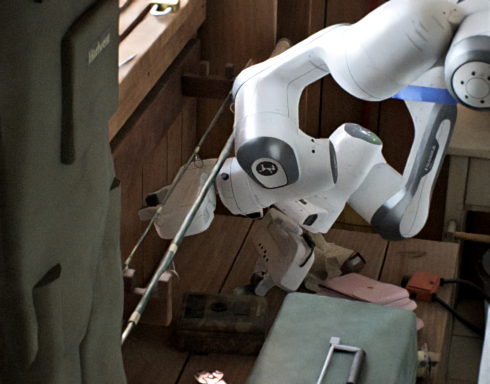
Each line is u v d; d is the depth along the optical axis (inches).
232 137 81.99
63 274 49.80
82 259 50.88
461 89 68.46
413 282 92.49
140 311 64.15
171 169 97.02
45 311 48.18
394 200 87.25
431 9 70.19
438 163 87.55
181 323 84.58
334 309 76.04
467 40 68.28
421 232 140.63
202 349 85.28
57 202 47.92
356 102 135.96
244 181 81.59
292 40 113.33
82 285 51.20
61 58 45.61
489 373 81.91
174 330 87.75
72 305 50.53
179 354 85.23
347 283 89.51
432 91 85.71
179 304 90.70
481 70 67.49
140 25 83.34
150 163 91.05
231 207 82.48
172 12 85.60
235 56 98.30
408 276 93.09
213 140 101.55
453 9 71.13
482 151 117.19
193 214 73.08
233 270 95.05
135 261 90.23
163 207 82.40
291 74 79.57
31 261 47.17
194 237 99.32
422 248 98.84
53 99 45.49
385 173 89.06
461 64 67.89
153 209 83.58
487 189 119.04
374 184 88.57
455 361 131.05
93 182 50.07
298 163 79.45
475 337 135.13
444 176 137.41
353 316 75.43
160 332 87.48
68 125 46.65
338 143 86.95
